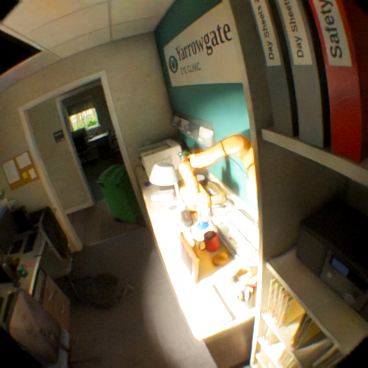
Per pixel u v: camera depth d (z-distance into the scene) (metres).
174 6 1.341
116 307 1.862
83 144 5.933
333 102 0.209
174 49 1.663
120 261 2.508
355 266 0.288
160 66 2.351
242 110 1.082
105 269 2.405
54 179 3.603
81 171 3.736
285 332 0.536
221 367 1.010
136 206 3.035
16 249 1.729
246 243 1.119
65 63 1.979
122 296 1.839
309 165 0.454
